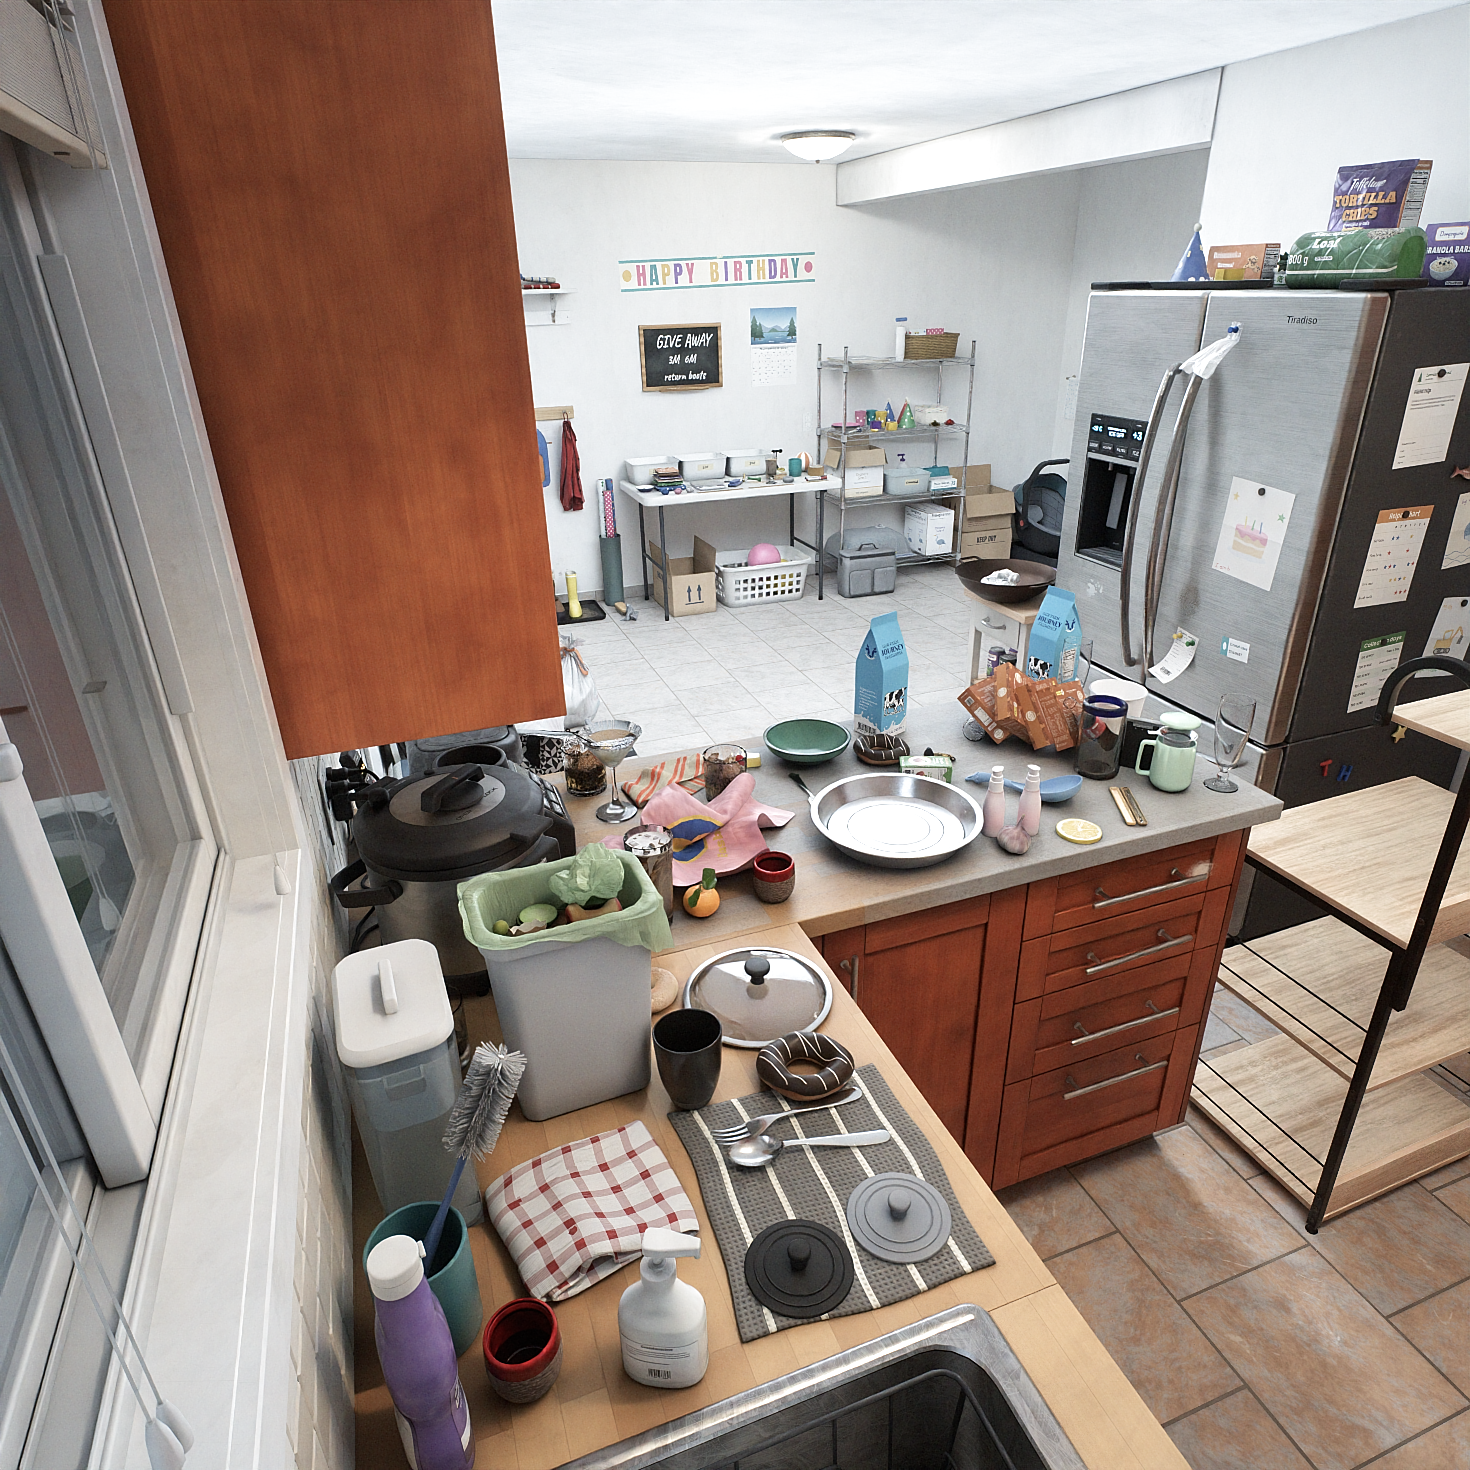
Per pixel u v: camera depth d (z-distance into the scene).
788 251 5.739
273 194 0.921
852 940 1.583
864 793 1.827
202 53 0.863
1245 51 2.973
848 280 5.931
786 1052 1.209
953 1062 1.803
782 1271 0.959
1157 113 3.447
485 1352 0.840
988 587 3.337
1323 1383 1.749
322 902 1.248
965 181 4.538
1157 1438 0.824
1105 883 1.759
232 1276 0.611
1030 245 6.259
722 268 5.644
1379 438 2.219
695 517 6.174
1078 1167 2.182
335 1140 1.013
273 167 0.913
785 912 1.521
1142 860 1.760
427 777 1.420
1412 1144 2.065
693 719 4.465
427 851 1.246
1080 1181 2.149
